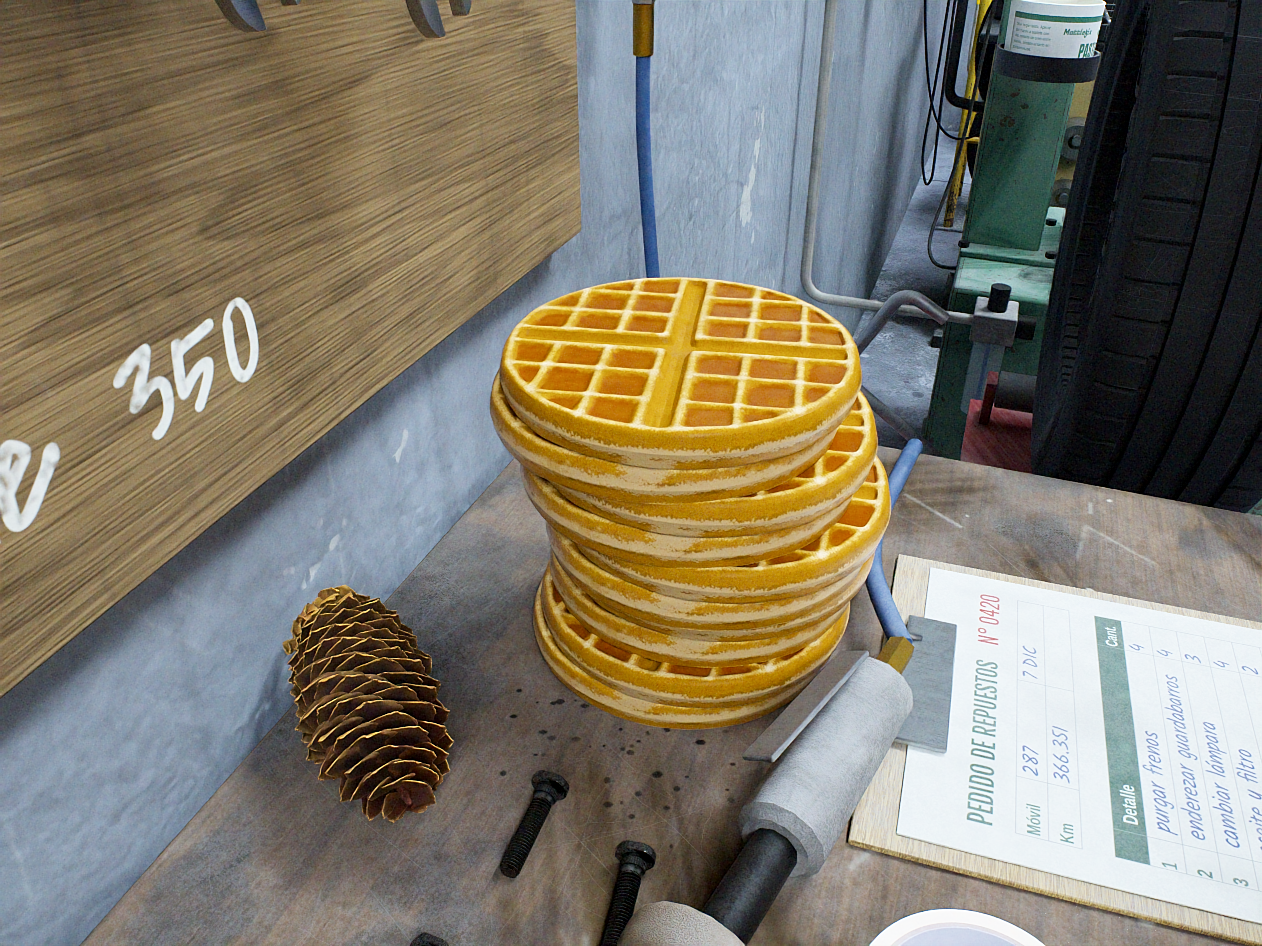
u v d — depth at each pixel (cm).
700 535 43.1
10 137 29.7
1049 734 49.6
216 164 38.3
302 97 42.2
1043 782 47.0
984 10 334.2
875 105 242.8
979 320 158.3
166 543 39.7
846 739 44.1
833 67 176.6
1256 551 63.4
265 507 48.8
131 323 35.8
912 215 393.1
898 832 44.7
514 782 47.8
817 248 197.9
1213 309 69.5
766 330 49.0
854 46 194.8
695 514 42.5
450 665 54.8
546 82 64.2
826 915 41.7
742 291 53.2
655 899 42.4
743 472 42.0
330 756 43.4
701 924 34.7
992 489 69.7
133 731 42.8
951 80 289.7
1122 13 99.8
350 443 54.8
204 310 39.2
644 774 48.3
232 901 42.2
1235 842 43.9
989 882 42.9
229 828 45.4
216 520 42.3
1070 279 114.7
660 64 90.4
